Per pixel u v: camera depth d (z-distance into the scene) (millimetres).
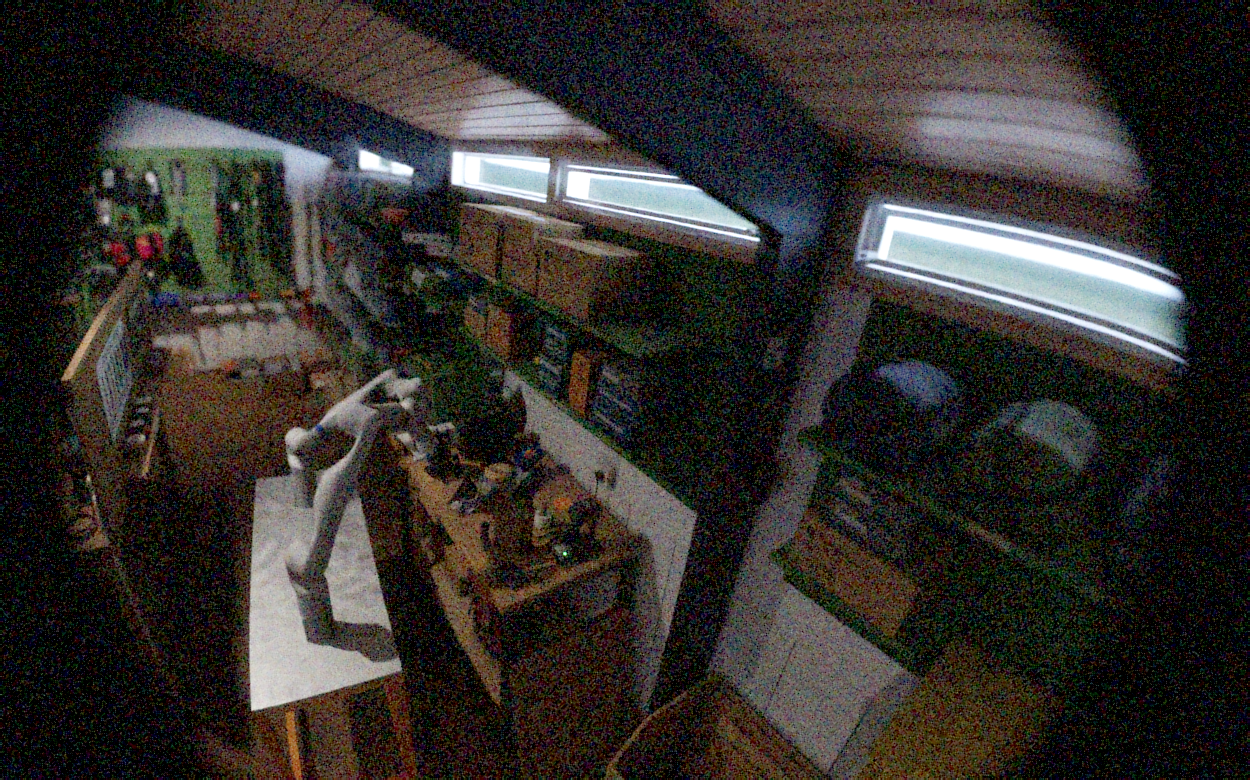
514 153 2247
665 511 1746
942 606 977
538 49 590
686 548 1685
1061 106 557
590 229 1864
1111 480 762
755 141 883
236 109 3831
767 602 1437
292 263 4629
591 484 2098
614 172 1769
